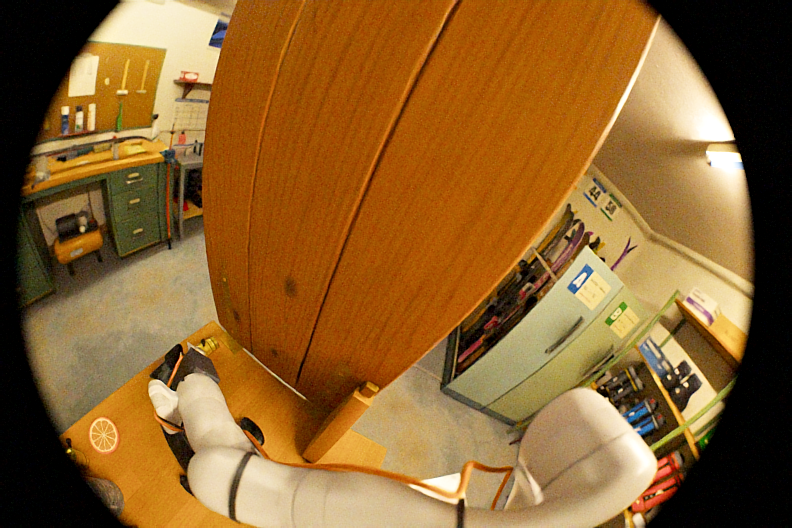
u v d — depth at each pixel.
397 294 0.226
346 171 0.188
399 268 0.211
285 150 0.200
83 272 0.815
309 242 0.241
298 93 0.168
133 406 0.233
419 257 0.198
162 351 0.969
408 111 0.147
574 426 0.099
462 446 1.397
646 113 0.458
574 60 0.082
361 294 0.245
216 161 0.248
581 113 0.098
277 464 0.136
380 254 0.213
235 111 0.200
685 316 0.676
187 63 1.070
